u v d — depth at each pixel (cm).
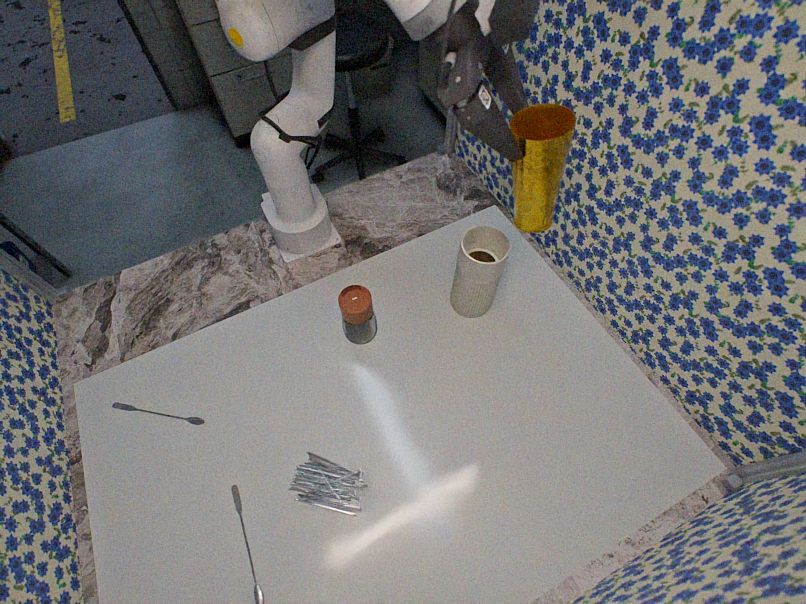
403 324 79.5
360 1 229.4
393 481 65.3
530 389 72.3
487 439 68.2
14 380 64.5
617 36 54.0
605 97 59.3
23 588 50.7
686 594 40.9
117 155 214.4
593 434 68.2
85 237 186.6
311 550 60.8
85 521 63.8
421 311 80.8
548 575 58.5
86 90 244.6
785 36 39.2
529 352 75.8
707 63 46.0
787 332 50.0
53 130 226.3
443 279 84.5
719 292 55.8
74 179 206.1
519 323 78.9
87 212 194.4
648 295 67.0
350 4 228.4
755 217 48.0
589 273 77.6
